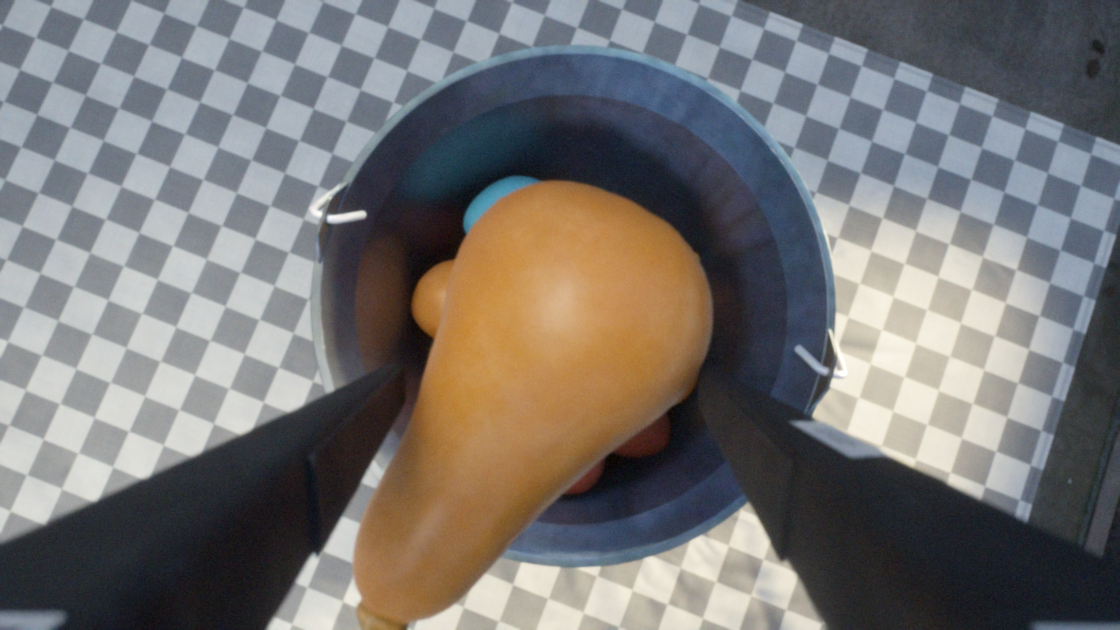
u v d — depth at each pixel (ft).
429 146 1.585
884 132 2.305
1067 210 2.293
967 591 0.242
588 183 2.031
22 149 2.235
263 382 2.180
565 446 0.540
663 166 1.793
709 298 0.569
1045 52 5.017
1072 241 2.283
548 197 0.545
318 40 2.293
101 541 0.269
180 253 2.214
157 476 0.338
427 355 1.997
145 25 2.285
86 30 2.279
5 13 2.278
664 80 1.519
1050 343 2.248
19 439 2.147
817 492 0.350
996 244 2.276
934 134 2.308
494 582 2.136
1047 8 5.050
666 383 0.542
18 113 2.246
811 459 0.377
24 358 2.171
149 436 2.156
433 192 1.751
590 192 0.556
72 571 0.246
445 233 1.962
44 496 2.132
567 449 0.542
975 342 2.243
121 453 2.149
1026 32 5.028
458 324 0.547
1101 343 4.812
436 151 1.622
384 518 0.547
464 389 0.536
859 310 2.244
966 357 2.237
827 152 2.294
